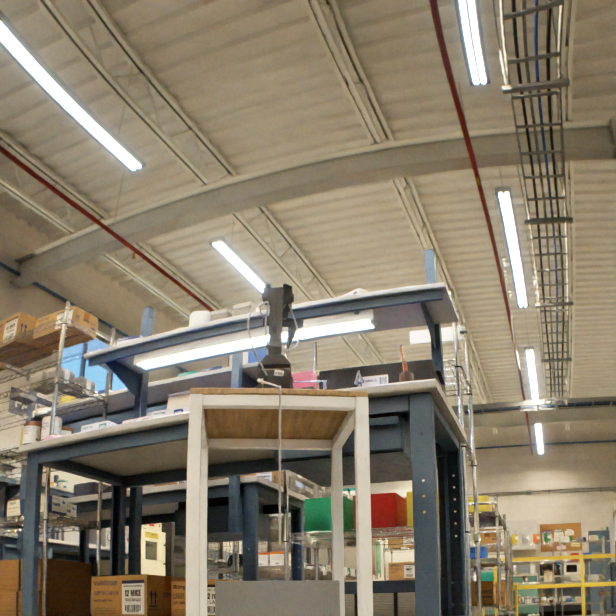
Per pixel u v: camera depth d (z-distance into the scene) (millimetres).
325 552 13823
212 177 5785
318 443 2150
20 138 4661
